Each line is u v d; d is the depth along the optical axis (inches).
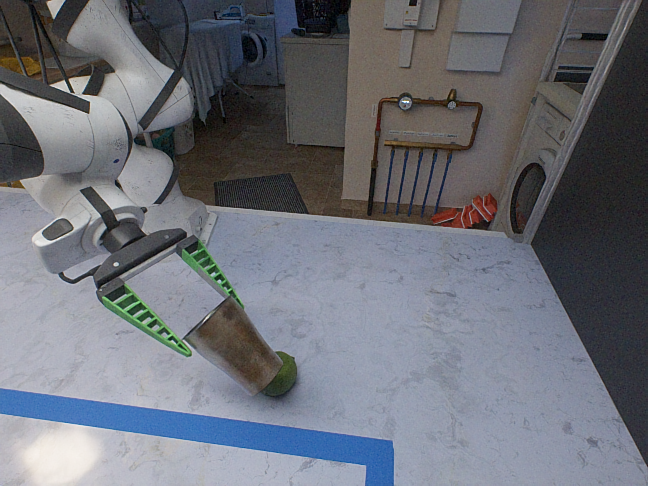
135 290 28.97
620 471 18.67
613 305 22.53
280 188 102.88
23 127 14.08
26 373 22.83
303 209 93.47
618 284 22.27
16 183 64.90
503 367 23.61
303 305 27.86
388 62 72.29
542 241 32.39
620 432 20.29
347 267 31.59
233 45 146.52
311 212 92.90
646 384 19.41
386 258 32.67
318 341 25.12
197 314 26.99
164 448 19.31
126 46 23.67
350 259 32.50
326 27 114.49
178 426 20.25
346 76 111.90
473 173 83.96
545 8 63.55
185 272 30.80
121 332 25.54
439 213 88.58
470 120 76.86
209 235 34.61
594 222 25.23
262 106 168.57
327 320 26.67
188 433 19.95
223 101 174.56
